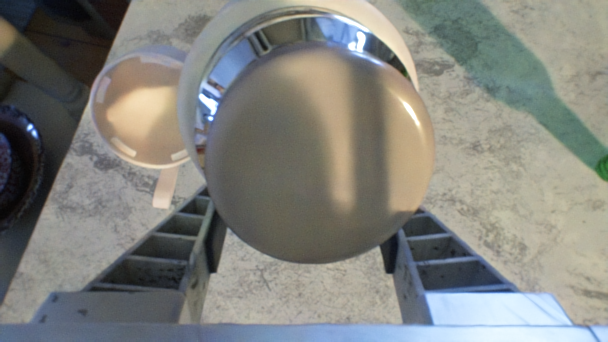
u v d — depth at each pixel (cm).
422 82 43.1
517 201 38.6
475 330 6.2
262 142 7.1
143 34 48.4
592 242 37.0
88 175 43.8
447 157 40.5
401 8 45.9
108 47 154.8
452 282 9.8
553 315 7.8
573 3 44.0
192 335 6.1
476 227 38.3
